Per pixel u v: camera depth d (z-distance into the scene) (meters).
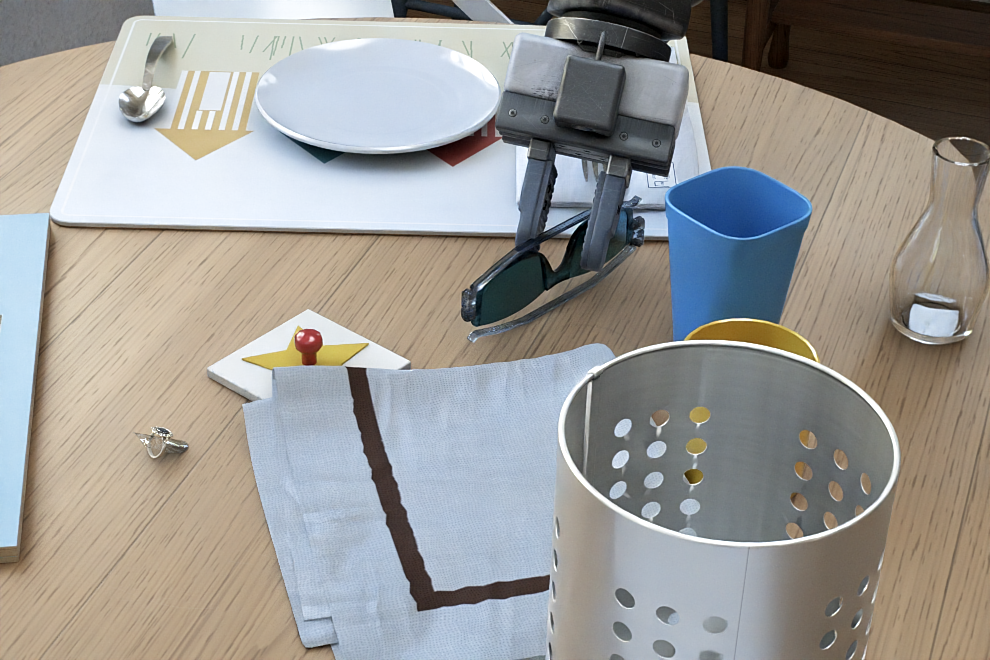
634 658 0.644
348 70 1.258
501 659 0.810
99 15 2.325
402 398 0.957
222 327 1.021
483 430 0.943
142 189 1.136
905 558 0.876
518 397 0.967
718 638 0.627
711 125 1.232
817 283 1.074
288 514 0.886
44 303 1.036
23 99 1.238
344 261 1.081
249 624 0.828
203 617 0.831
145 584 0.848
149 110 1.215
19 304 1.017
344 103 1.219
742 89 1.277
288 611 0.835
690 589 0.617
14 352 0.979
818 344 1.022
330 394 0.947
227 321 1.026
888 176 1.181
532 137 1.011
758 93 1.273
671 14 1.009
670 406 0.717
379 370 0.965
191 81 1.257
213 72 1.269
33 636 0.818
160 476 0.913
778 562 0.609
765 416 0.716
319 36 1.320
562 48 1.003
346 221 1.110
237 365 0.981
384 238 1.103
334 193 1.138
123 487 0.905
